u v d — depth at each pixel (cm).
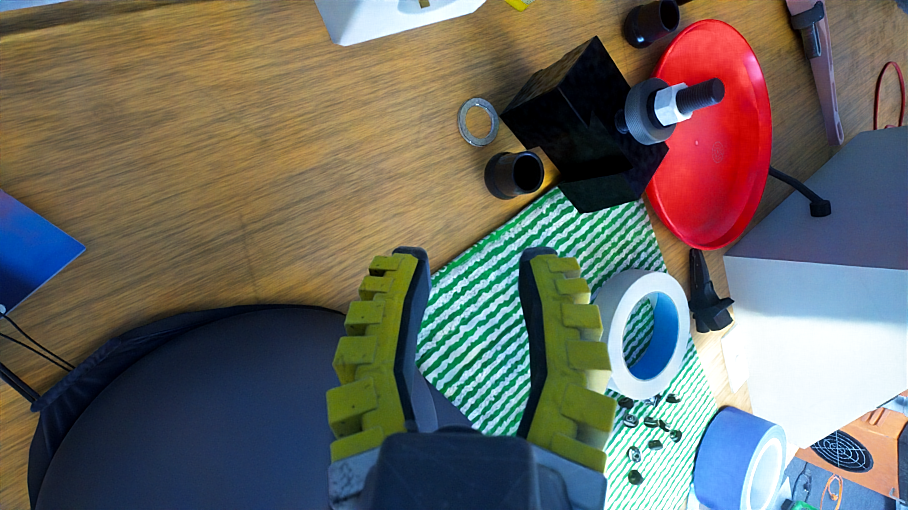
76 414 16.9
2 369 15.6
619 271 34.0
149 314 18.3
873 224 37.9
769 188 47.1
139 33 17.3
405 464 5.3
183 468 17.2
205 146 18.8
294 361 19.0
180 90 18.2
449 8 16.0
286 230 20.9
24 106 15.7
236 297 20.0
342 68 21.7
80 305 17.1
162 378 16.8
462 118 25.3
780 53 45.7
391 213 23.7
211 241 19.3
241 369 18.0
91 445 15.9
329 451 20.2
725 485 39.7
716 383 44.6
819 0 44.8
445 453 5.4
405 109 23.7
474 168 26.4
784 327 41.2
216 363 17.6
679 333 35.0
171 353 17.2
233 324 18.3
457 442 5.5
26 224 15.6
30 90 15.8
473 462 5.3
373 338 11.2
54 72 16.1
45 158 16.2
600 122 23.3
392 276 13.2
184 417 17.1
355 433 9.9
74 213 16.7
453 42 24.9
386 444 5.6
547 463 8.3
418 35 23.7
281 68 20.2
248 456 18.4
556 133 24.7
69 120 16.4
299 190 21.1
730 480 39.4
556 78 22.7
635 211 34.5
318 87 21.1
